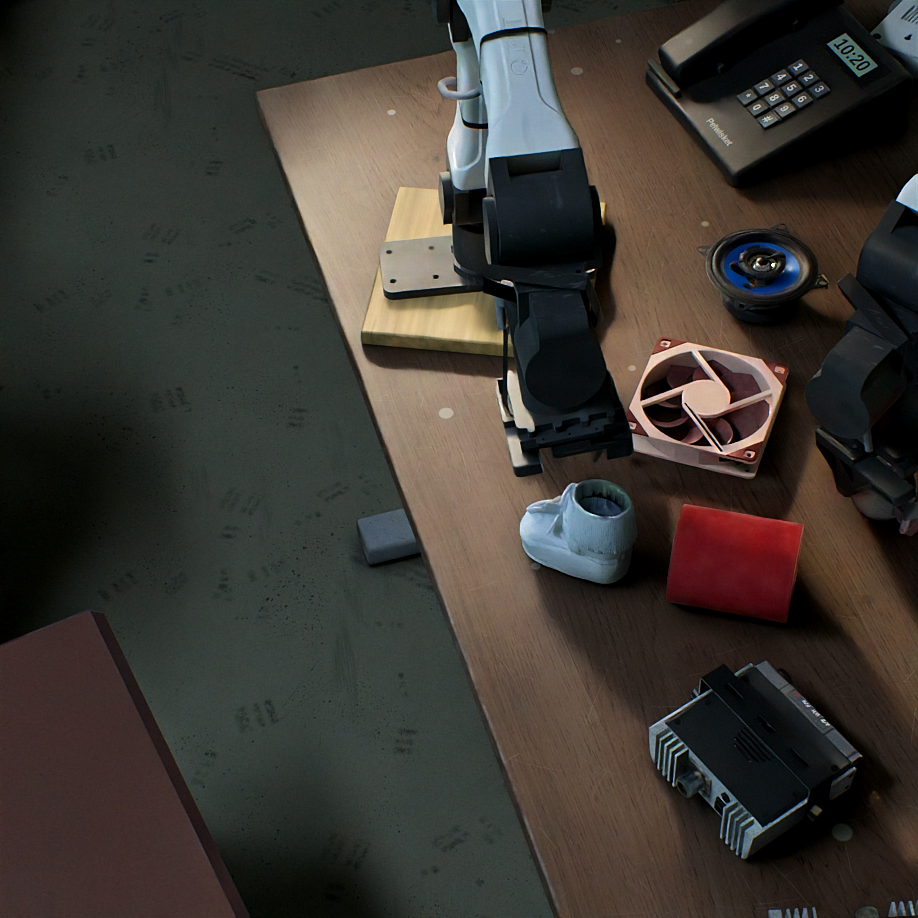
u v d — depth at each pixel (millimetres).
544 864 1484
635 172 1994
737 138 1983
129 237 3042
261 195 3095
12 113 3249
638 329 1849
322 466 2722
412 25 3368
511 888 2288
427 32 3354
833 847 1485
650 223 1944
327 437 2757
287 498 2687
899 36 2079
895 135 2018
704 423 1748
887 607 1629
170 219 3066
